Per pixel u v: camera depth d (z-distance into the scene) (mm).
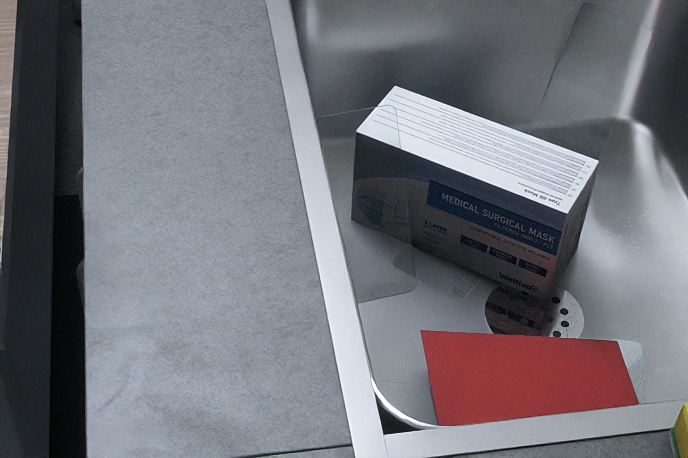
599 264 970
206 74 808
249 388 624
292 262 688
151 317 655
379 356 894
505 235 911
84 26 841
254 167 744
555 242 889
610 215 1010
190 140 760
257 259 689
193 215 712
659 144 1076
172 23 848
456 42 1003
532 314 927
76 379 1721
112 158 745
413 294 939
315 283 677
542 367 874
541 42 1019
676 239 993
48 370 1446
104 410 610
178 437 600
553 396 856
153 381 625
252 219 712
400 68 1014
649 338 916
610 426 613
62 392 1704
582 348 897
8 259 824
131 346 640
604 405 860
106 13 853
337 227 707
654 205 1021
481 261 945
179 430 603
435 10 975
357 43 987
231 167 743
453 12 980
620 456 602
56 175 2029
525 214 887
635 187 1036
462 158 905
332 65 1000
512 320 922
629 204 1021
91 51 821
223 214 714
